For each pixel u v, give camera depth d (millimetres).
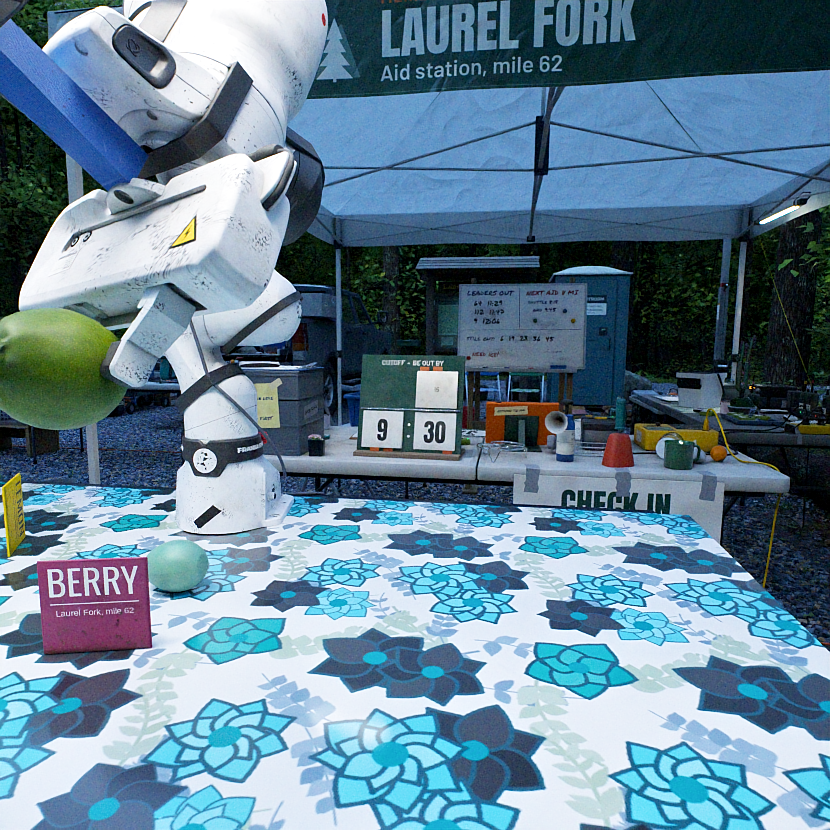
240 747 437
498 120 3790
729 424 2864
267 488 977
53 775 408
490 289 4503
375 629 616
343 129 3397
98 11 296
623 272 9106
